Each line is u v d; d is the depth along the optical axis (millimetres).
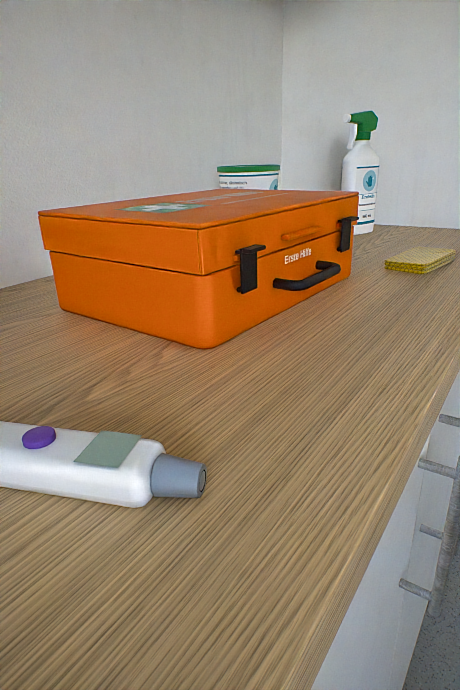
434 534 553
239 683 161
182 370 397
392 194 1147
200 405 341
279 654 170
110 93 766
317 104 1173
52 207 718
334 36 1097
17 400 356
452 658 1032
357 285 629
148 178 875
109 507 244
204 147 994
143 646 174
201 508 242
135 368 404
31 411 340
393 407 330
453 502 420
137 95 814
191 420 322
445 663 1022
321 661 200
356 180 951
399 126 1085
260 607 188
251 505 242
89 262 491
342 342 444
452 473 412
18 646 176
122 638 178
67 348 451
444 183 1074
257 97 1122
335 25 1088
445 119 1029
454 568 1252
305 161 1242
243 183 861
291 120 1224
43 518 238
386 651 520
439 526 864
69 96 705
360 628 341
